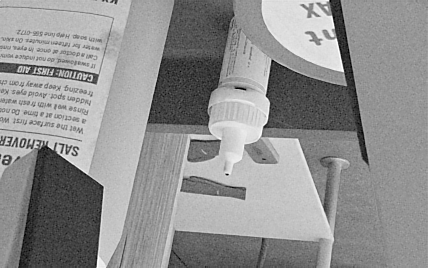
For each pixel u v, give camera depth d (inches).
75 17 15.89
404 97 2.88
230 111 17.55
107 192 14.83
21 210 4.38
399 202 2.59
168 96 20.42
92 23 15.82
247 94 17.55
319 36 15.40
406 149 2.72
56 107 15.06
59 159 4.72
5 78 15.45
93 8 15.96
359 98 3.04
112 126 15.18
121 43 15.80
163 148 31.25
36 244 4.23
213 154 78.04
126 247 29.04
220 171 82.62
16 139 14.84
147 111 16.64
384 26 3.22
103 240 14.85
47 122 14.93
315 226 92.52
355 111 3.16
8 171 4.77
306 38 15.54
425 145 2.67
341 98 19.17
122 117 15.39
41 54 15.59
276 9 14.84
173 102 20.30
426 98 2.80
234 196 87.08
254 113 17.62
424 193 2.54
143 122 16.40
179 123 19.98
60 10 15.99
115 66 15.58
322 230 93.33
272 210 90.21
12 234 4.24
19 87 15.32
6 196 4.57
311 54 16.03
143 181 30.18
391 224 2.56
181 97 20.31
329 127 18.91
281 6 14.73
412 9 3.17
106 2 16.04
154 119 20.22
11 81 15.40
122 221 15.65
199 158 79.37
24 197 4.45
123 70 15.63
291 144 74.02
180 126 19.98
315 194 83.98
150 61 16.47
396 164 2.70
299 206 87.71
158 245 30.76
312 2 14.46
